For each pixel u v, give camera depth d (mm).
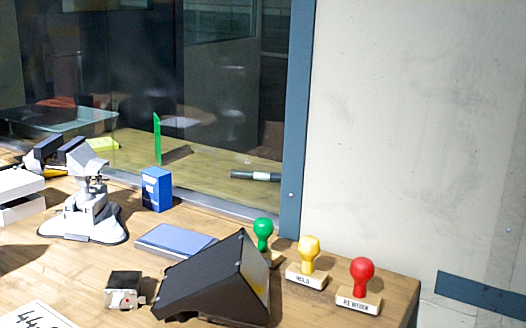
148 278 704
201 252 702
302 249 707
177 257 776
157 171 944
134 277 683
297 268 737
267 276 678
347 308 678
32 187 905
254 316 613
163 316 621
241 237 672
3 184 884
